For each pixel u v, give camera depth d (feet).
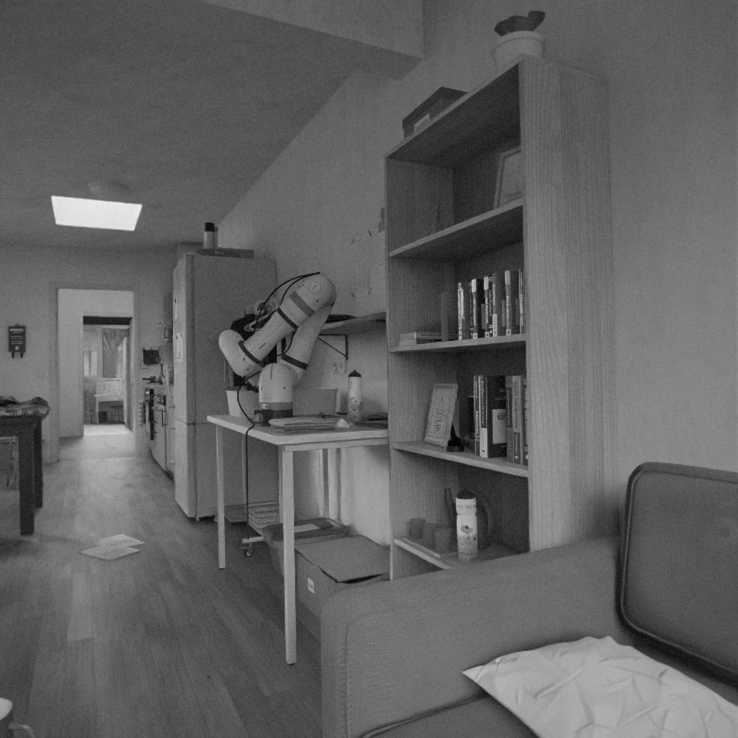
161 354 23.990
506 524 6.277
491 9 6.478
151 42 8.793
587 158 4.906
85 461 22.403
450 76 7.228
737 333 4.049
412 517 6.786
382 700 3.163
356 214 9.755
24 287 21.792
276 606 8.110
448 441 5.883
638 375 4.801
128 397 36.659
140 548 10.927
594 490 4.851
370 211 9.280
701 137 4.269
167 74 9.766
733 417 4.079
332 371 10.482
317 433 6.570
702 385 4.291
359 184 9.642
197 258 12.992
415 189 6.907
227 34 7.124
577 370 4.792
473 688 3.445
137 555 10.495
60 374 31.824
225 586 8.907
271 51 9.141
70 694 5.829
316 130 11.403
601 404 4.909
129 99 10.620
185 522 12.868
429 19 7.651
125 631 7.323
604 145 5.005
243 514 12.000
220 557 9.679
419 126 6.319
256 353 7.638
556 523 4.652
